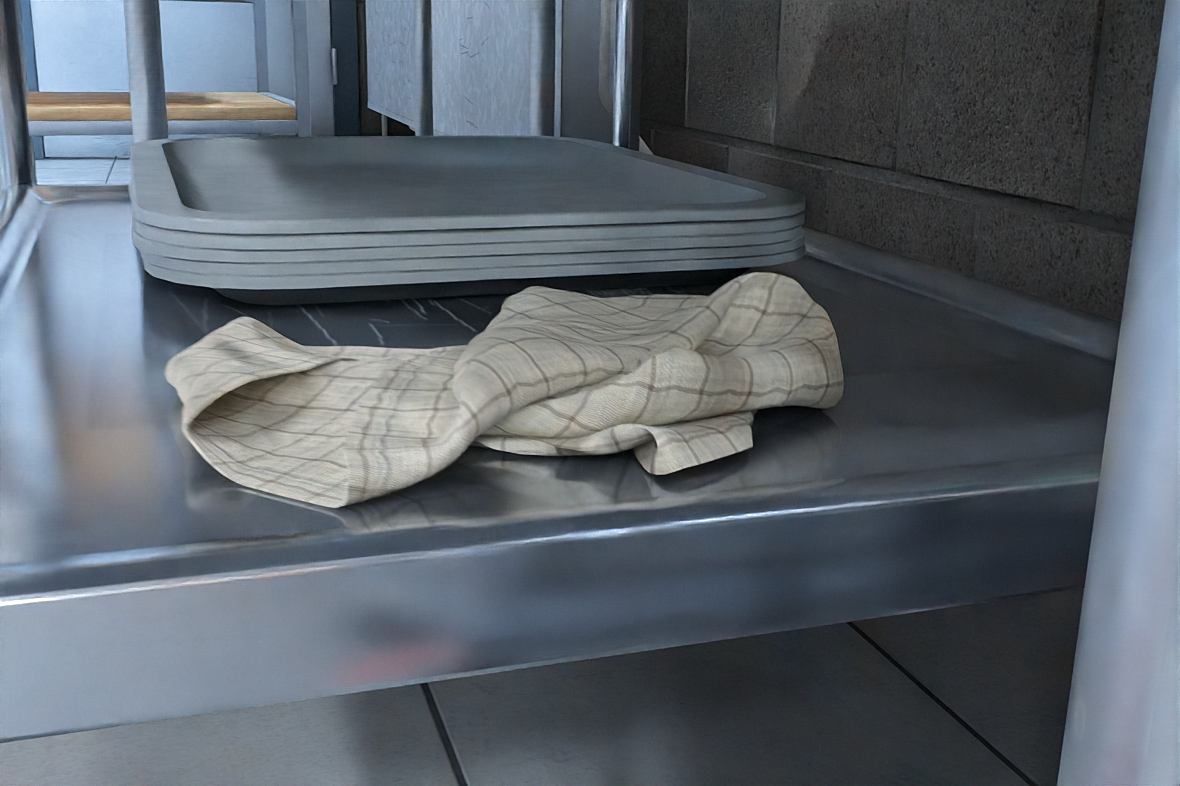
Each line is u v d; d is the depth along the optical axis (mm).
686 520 347
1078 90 1073
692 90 1873
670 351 423
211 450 399
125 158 3787
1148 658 160
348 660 323
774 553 357
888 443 440
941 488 374
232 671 314
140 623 303
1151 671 160
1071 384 520
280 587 312
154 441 425
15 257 739
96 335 566
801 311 497
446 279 618
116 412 456
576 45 1866
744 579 356
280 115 2193
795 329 489
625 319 548
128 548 339
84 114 2080
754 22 1661
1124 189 1028
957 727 763
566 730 751
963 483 378
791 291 504
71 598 297
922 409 481
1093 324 593
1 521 355
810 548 360
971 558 380
